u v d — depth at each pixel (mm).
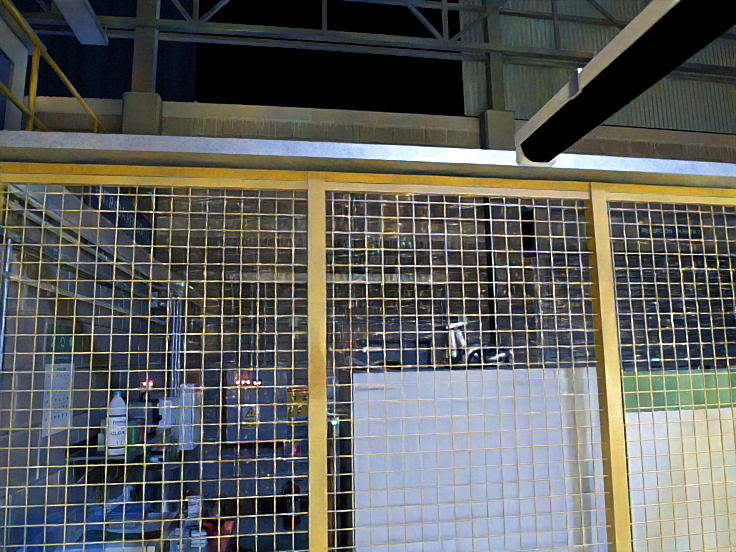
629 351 6592
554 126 979
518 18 7081
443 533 1679
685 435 1857
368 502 1657
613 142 7059
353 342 6147
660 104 7235
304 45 6460
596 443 1661
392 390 1718
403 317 6276
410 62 6733
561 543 1733
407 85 6685
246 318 5995
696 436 1718
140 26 6071
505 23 7030
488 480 1725
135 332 3268
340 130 6483
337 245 6275
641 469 1813
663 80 7320
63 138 1441
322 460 1505
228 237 6094
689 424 1865
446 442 1721
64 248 2183
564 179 1779
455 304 6397
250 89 6363
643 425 1837
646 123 7174
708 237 6551
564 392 1807
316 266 1581
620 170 1696
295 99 6424
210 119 6251
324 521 1483
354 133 6504
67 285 2208
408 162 1603
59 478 2122
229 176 1589
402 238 6407
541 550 1719
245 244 6111
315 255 1585
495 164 1630
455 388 1751
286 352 6011
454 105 6741
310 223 1596
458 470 1714
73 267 2281
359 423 1687
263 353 5909
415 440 1707
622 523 1615
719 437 1877
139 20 6036
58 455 2111
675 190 1823
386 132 6572
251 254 6105
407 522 1667
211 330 5918
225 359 5897
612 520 1625
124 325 3024
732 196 1857
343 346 6119
